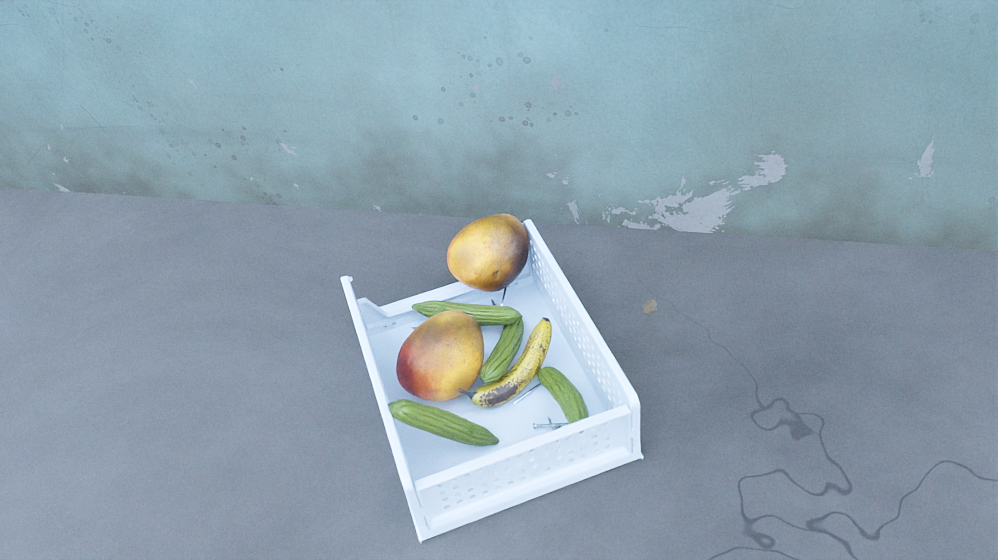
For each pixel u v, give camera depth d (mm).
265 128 1546
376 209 1635
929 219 1380
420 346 1206
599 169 1449
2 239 1697
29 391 1384
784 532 1075
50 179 1779
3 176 1806
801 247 1449
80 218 1720
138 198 1750
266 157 1598
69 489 1233
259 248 1593
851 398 1213
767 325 1329
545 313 1387
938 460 1126
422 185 1564
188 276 1554
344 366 1355
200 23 1408
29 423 1333
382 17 1326
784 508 1099
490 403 1231
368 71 1406
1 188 1833
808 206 1413
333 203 1649
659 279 1427
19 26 1493
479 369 1247
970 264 1380
